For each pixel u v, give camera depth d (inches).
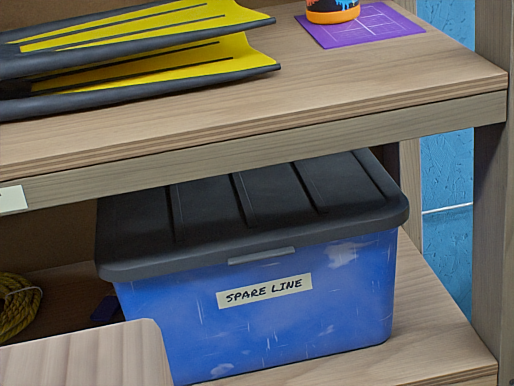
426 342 38.84
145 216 37.74
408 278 44.16
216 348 37.18
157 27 33.69
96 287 47.79
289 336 37.61
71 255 50.60
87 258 50.90
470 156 55.63
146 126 29.58
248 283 35.44
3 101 31.56
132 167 28.95
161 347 6.79
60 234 49.75
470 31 51.13
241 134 29.03
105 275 33.75
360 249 35.55
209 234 35.25
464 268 60.30
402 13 39.73
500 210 33.18
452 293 61.27
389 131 30.07
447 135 54.51
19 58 30.81
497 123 31.76
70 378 6.37
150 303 35.05
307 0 39.32
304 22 40.31
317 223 34.64
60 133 30.15
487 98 30.12
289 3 45.13
